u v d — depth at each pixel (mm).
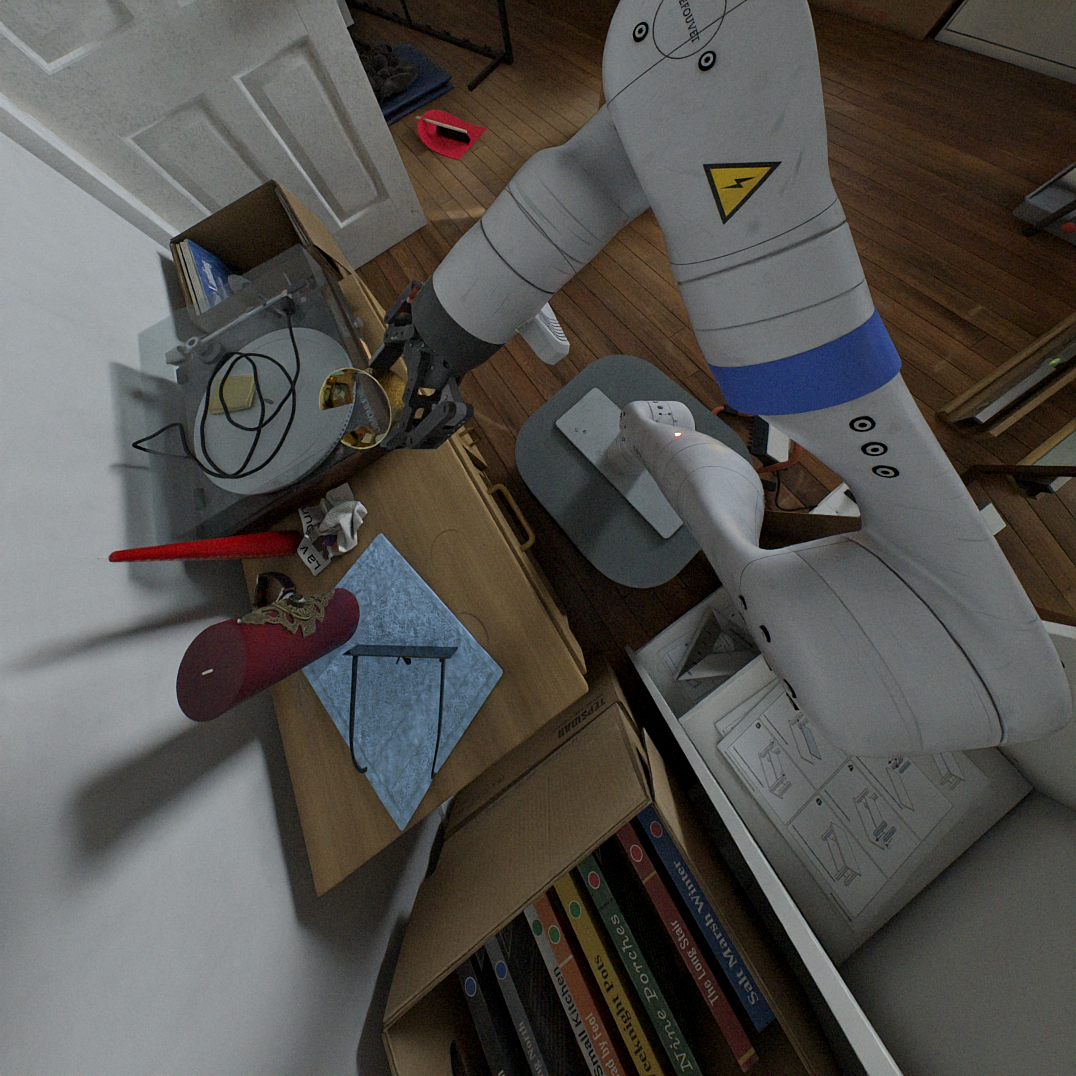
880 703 162
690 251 170
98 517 500
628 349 1299
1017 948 401
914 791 508
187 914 364
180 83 943
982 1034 371
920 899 476
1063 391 1018
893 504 172
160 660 468
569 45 2147
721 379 188
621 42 144
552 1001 532
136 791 382
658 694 679
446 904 490
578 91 1954
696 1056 437
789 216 145
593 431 903
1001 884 446
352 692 480
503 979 494
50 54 807
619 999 453
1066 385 1022
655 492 823
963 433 1014
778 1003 378
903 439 154
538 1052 465
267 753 519
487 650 505
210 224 1038
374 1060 429
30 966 279
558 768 620
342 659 528
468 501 591
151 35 860
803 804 521
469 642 508
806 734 549
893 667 163
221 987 357
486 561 551
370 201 1494
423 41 2477
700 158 147
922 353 1122
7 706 339
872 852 493
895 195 1361
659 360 1266
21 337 547
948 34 1608
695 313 184
